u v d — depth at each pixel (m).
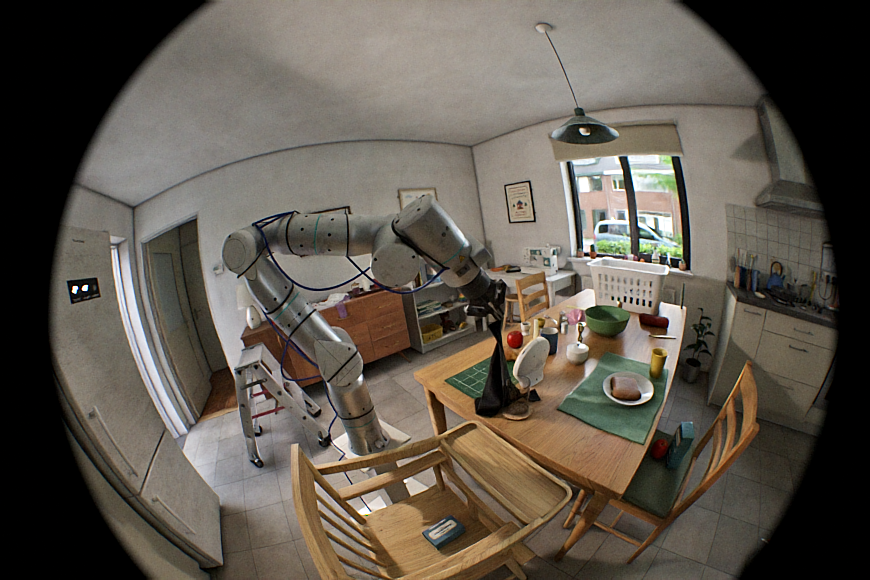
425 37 0.752
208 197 1.483
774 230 0.509
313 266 2.363
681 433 0.530
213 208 1.558
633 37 0.384
